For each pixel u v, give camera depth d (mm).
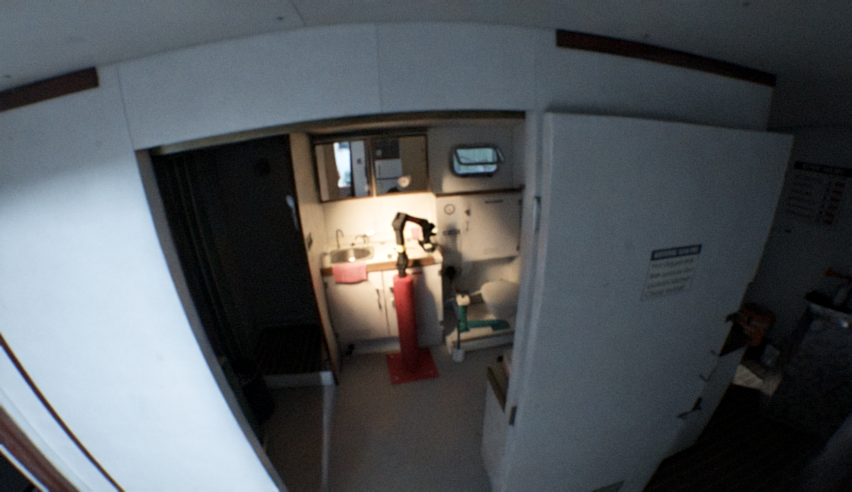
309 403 2148
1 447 780
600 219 665
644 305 778
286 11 421
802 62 537
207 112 521
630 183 642
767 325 2052
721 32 462
